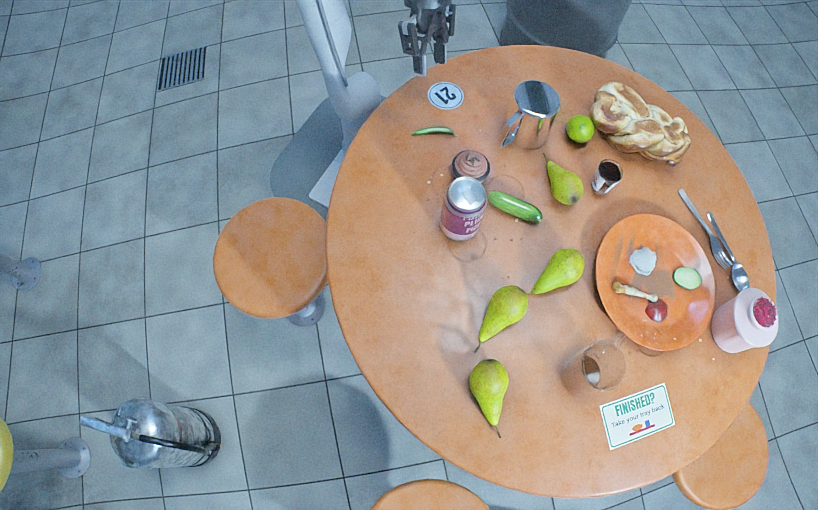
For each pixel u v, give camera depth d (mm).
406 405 724
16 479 1282
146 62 1908
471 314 778
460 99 927
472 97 930
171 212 1643
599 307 788
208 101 1823
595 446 706
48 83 1869
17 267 1454
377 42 1948
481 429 714
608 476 688
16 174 1689
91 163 1713
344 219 828
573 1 1470
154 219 1631
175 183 1685
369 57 1915
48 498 1267
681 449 702
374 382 735
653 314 771
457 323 772
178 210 1647
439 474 1373
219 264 1109
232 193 1675
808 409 1447
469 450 702
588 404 730
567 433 714
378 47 1938
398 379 738
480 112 918
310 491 1339
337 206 837
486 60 968
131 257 1577
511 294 730
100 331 1476
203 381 1440
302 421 1414
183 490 1311
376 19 2002
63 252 1572
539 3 1562
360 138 887
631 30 2068
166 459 1038
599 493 679
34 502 1261
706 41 2093
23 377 1399
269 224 1151
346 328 763
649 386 741
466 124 906
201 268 1573
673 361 757
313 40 943
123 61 1913
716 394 736
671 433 712
